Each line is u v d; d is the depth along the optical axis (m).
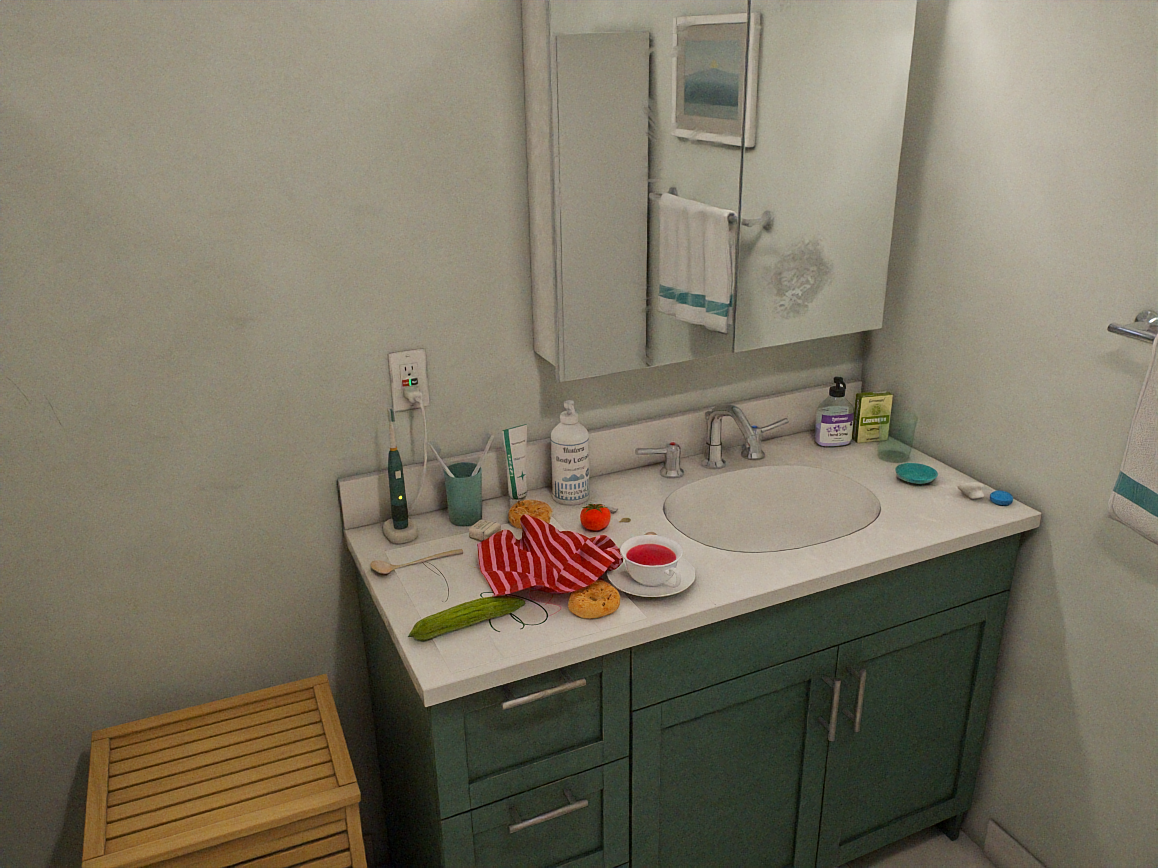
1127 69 1.544
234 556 1.764
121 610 1.709
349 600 1.897
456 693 1.397
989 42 1.775
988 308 1.887
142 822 1.501
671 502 1.942
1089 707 1.834
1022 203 1.771
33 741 1.724
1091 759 1.851
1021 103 1.736
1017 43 1.721
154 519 1.678
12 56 1.365
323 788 1.562
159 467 1.651
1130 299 1.609
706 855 1.822
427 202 1.689
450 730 1.449
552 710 1.532
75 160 1.442
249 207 1.568
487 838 1.568
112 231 1.496
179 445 1.652
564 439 1.845
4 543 1.587
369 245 1.672
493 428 1.900
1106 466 1.707
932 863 2.141
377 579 1.652
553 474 1.894
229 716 1.731
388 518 1.847
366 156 1.618
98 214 1.479
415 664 1.428
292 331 1.667
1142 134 1.540
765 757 1.796
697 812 1.768
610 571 1.633
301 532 1.804
